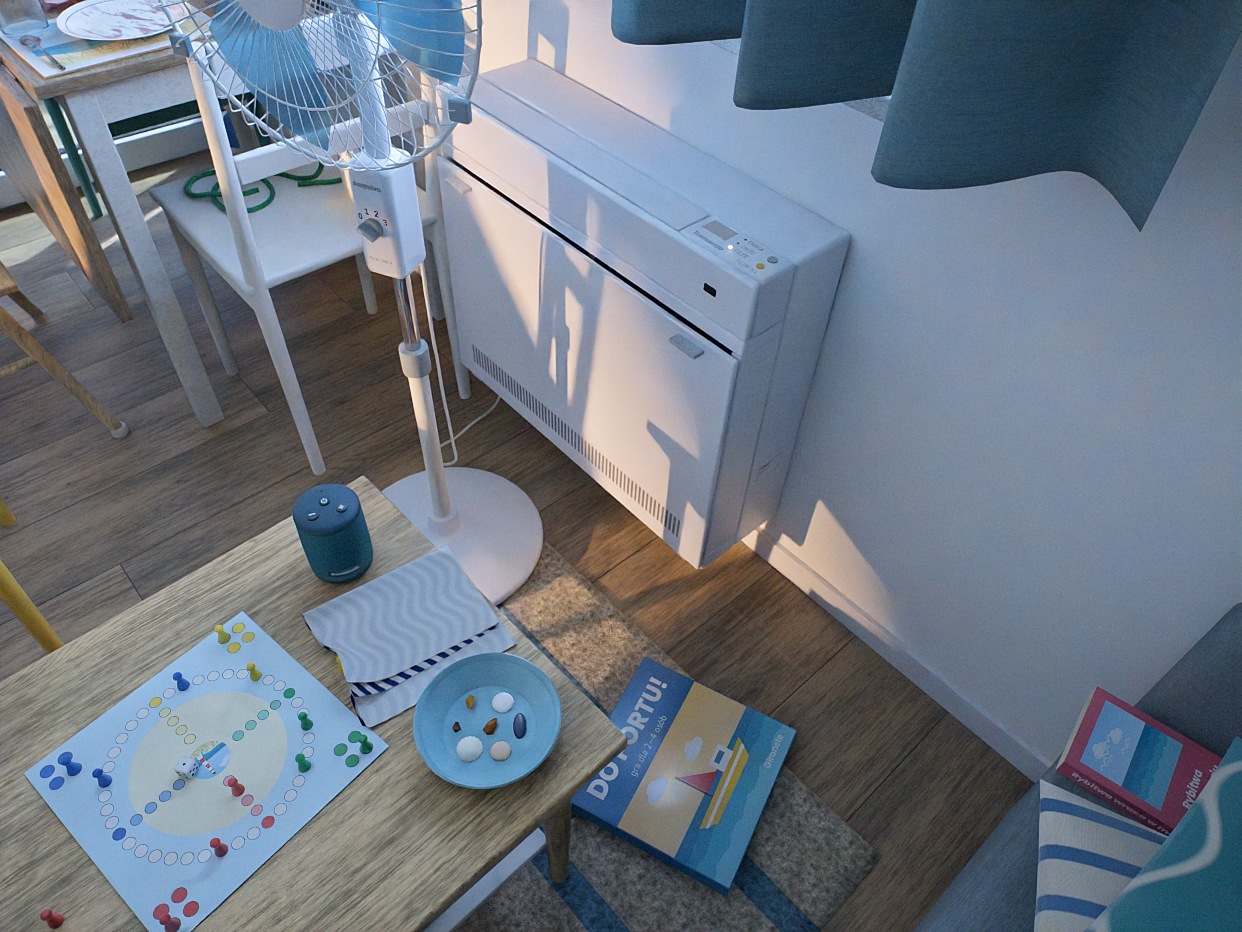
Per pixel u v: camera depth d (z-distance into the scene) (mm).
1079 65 715
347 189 1631
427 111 1450
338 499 1006
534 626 1538
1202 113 792
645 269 1205
